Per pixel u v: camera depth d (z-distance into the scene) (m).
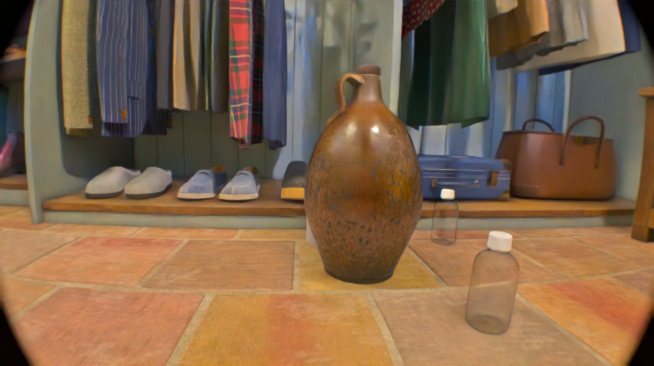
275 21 0.781
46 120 0.755
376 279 0.530
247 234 0.773
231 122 0.791
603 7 0.830
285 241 0.731
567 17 0.867
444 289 0.519
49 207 0.749
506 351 0.350
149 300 0.439
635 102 1.050
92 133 0.871
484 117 0.817
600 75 1.224
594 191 1.047
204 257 0.615
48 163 0.773
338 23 1.270
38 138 0.729
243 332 0.382
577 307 0.443
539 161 1.034
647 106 0.731
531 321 0.412
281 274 0.554
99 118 0.893
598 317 0.408
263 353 0.345
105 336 0.344
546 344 0.358
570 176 1.034
